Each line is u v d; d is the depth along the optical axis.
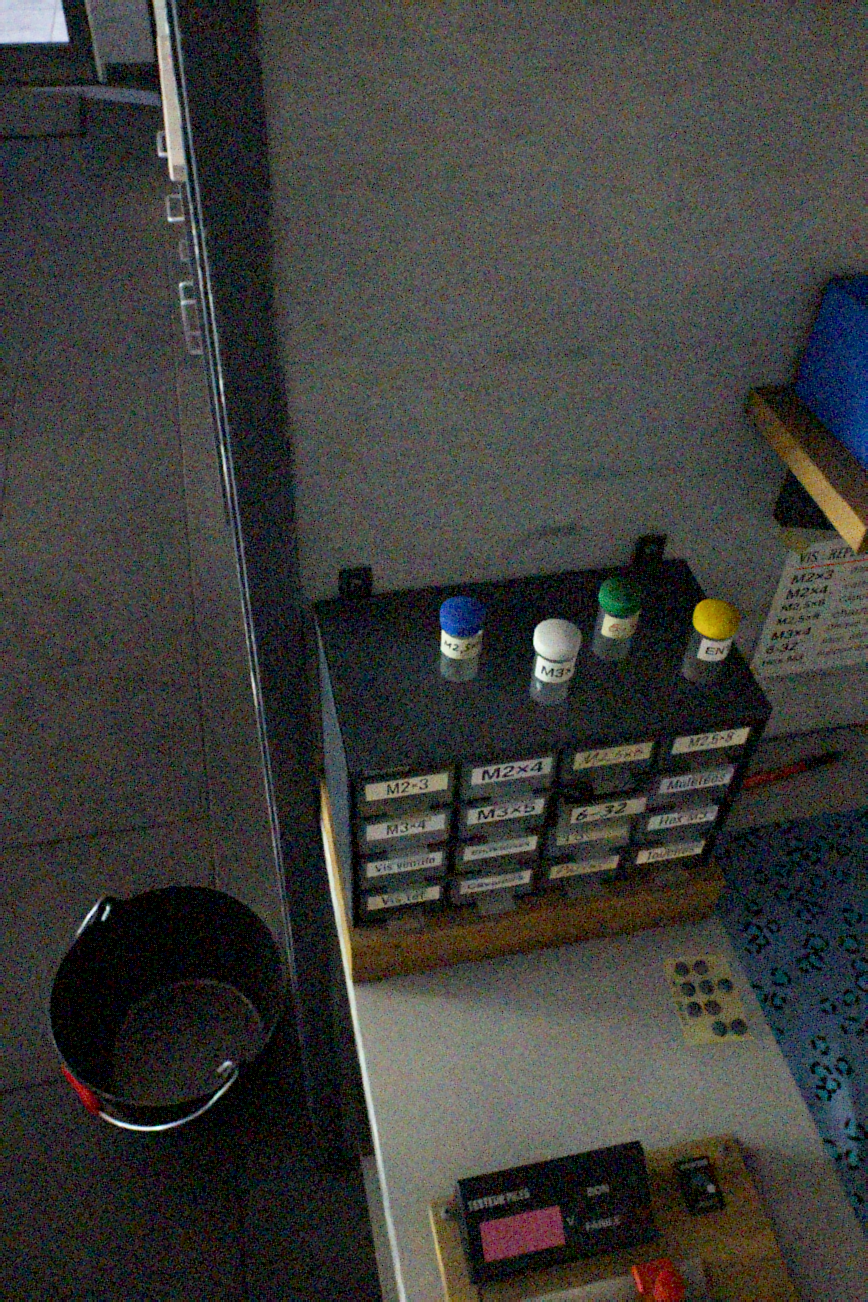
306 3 0.457
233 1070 1.345
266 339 0.554
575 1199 0.625
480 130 0.511
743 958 0.789
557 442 0.659
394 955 0.746
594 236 0.564
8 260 3.512
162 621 2.288
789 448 0.621
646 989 0.769
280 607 0.694
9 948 1.721
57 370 3.020
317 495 0.648
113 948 1.569
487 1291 0.616
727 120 0.534
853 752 0.939
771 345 0.640
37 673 2.164
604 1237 0.624
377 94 0.489
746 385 0.658
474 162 0.522
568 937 0.784
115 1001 1.609
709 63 0.512
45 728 2.059
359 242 0.539
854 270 0.615
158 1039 1.615
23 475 2.652
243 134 0.479
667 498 0.713
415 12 0.468
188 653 2.220
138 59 4.818
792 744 0.943
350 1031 1.204
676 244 0.578
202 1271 1.396
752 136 0.543
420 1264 0.635
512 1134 0.692
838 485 0.584
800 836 0.870
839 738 0.950
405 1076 0.717
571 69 0.500
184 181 1.857
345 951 0.783
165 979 1.674
